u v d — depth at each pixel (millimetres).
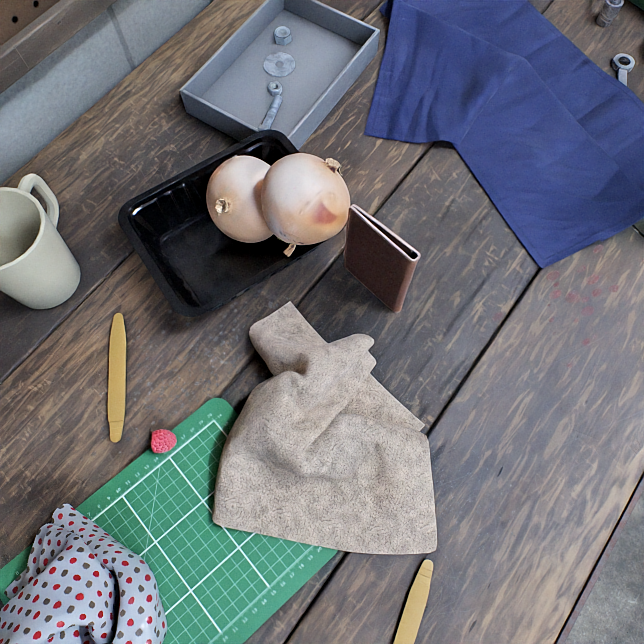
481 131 642
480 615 461
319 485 487
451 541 482
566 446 512
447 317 560
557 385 534
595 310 563
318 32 697
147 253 529
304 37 694
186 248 587
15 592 444
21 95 583
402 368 540
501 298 568
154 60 686
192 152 635
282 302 565
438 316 561
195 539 478
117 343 543
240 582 466
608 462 507
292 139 606
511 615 461
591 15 716
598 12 718
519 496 496
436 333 554
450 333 554
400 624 454
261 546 476
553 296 568
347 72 640
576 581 471
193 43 696
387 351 547
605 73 675
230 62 673
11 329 554
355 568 474
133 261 582
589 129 644
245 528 473
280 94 660
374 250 496
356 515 485
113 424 516
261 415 464
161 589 464
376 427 488
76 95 640
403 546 474
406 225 600
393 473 481
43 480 500
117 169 626
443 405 527
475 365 542
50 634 372
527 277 577
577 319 559
